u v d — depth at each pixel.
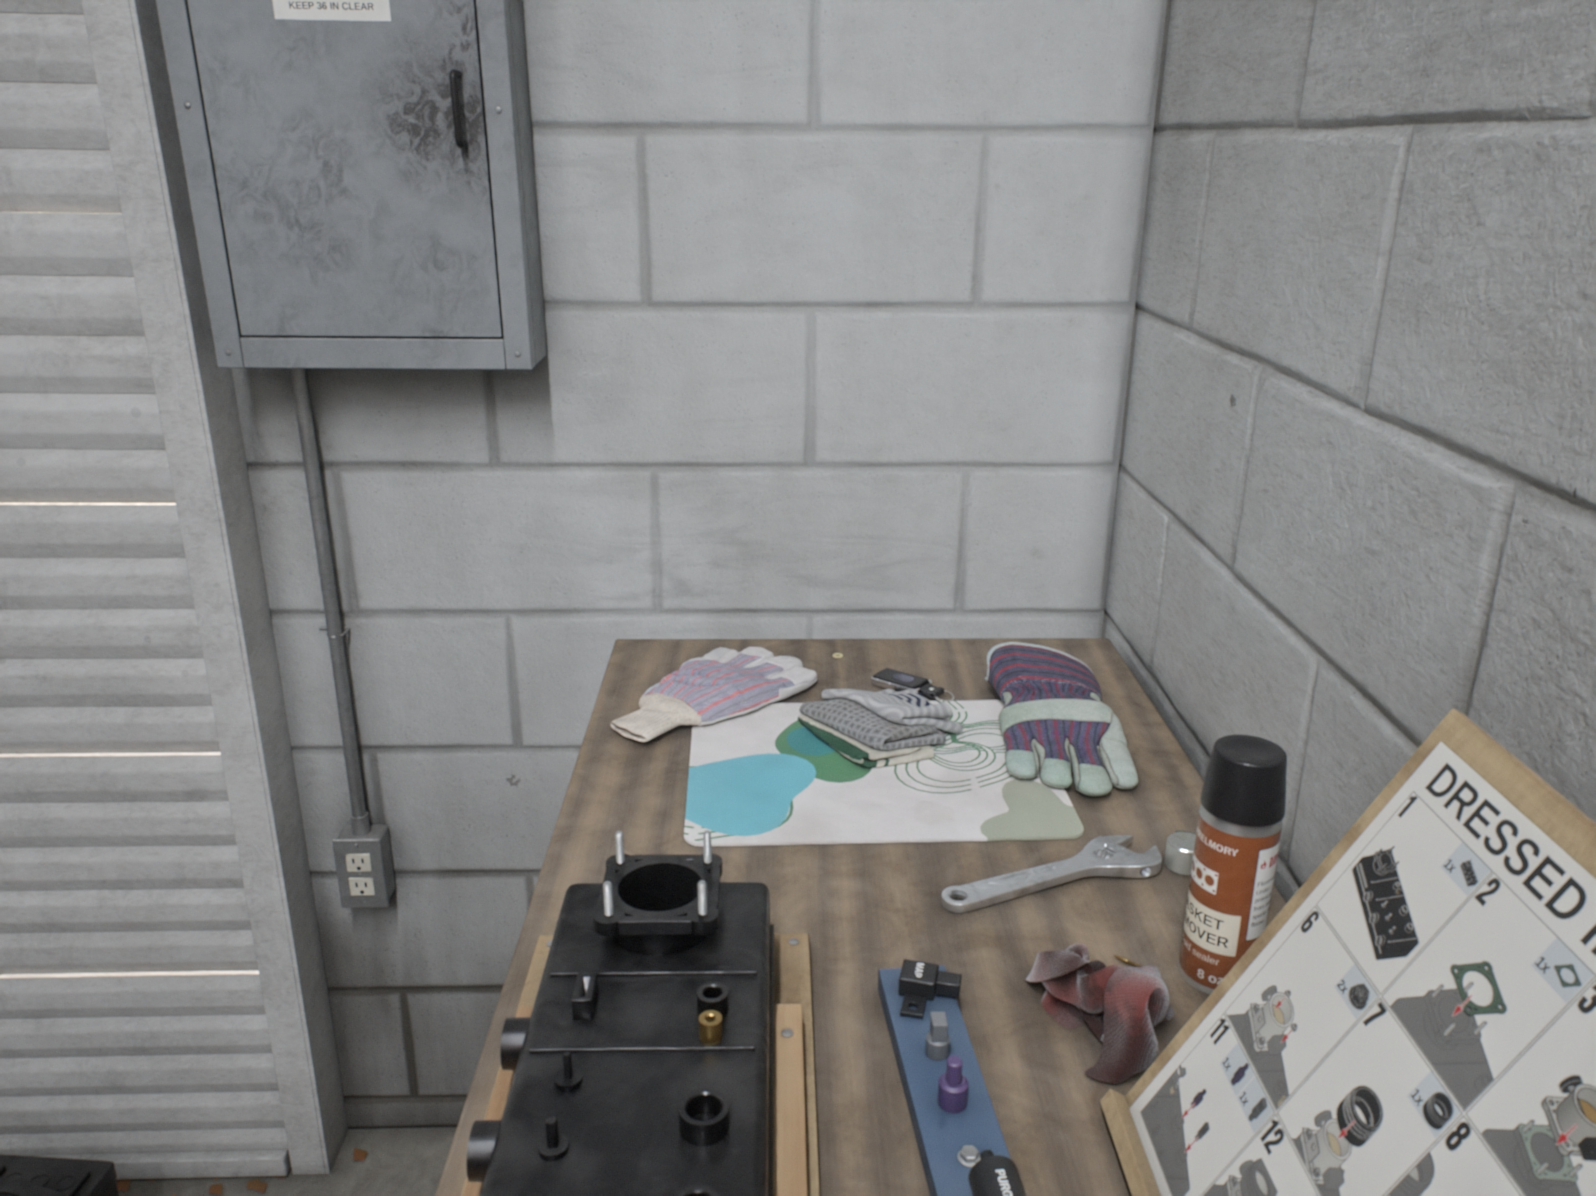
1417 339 0.851
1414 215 0.856
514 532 1.597
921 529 1.605
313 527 1.557
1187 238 1.322
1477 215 0.781
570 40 1.395
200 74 1.307
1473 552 0.783
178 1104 1.818
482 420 1.545
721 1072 0.712
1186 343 1.324
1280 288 1.080
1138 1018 0.812
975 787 1.184
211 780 1.642
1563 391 0.696
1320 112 1.003
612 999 0.772
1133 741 1.284
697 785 1.185
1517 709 0.738
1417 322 0.852
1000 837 1.099
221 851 1.685
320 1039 1.812
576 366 1.524
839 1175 0.745
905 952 0.948
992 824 1.120
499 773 1.719
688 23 1.391
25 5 1.344
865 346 1.521
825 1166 0.752
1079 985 0.863
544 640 1.650
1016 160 1.449
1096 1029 0.857
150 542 1.534
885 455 1.570
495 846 1.760
